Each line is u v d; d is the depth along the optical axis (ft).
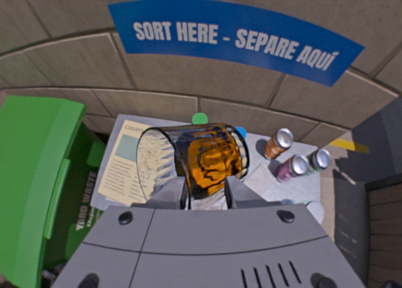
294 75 1.009
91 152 1.950
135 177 1.637
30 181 1.146
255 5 0.674
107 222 0.189
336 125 1.397
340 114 1.229
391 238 2.623
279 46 0.845
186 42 0.956
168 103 1.663
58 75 1.382
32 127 1.356
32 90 1.717
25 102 1.487
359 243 3.615
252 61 0.999
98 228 0.177
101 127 2.616
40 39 0.924
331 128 1.459
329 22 0.618
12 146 1.265
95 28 0.888
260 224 0.187
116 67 1.249
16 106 1.469
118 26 0.869
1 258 0.829
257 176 1.693
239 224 0.191
